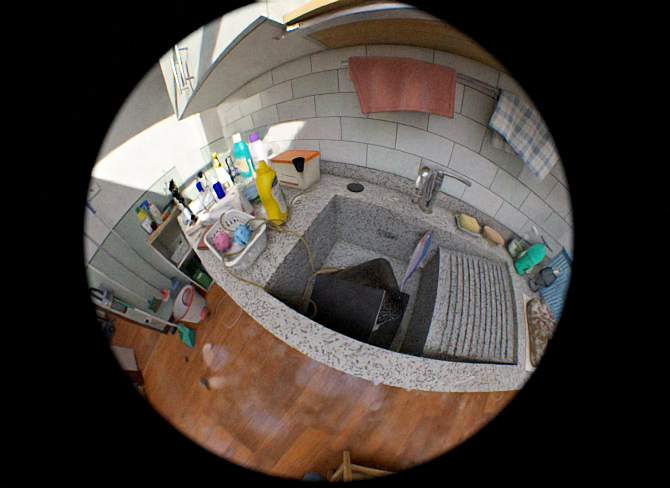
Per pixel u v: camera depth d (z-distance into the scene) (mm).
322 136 488
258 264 340
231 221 460
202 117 587
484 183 270
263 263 341
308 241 438
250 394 540
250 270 329
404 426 293
